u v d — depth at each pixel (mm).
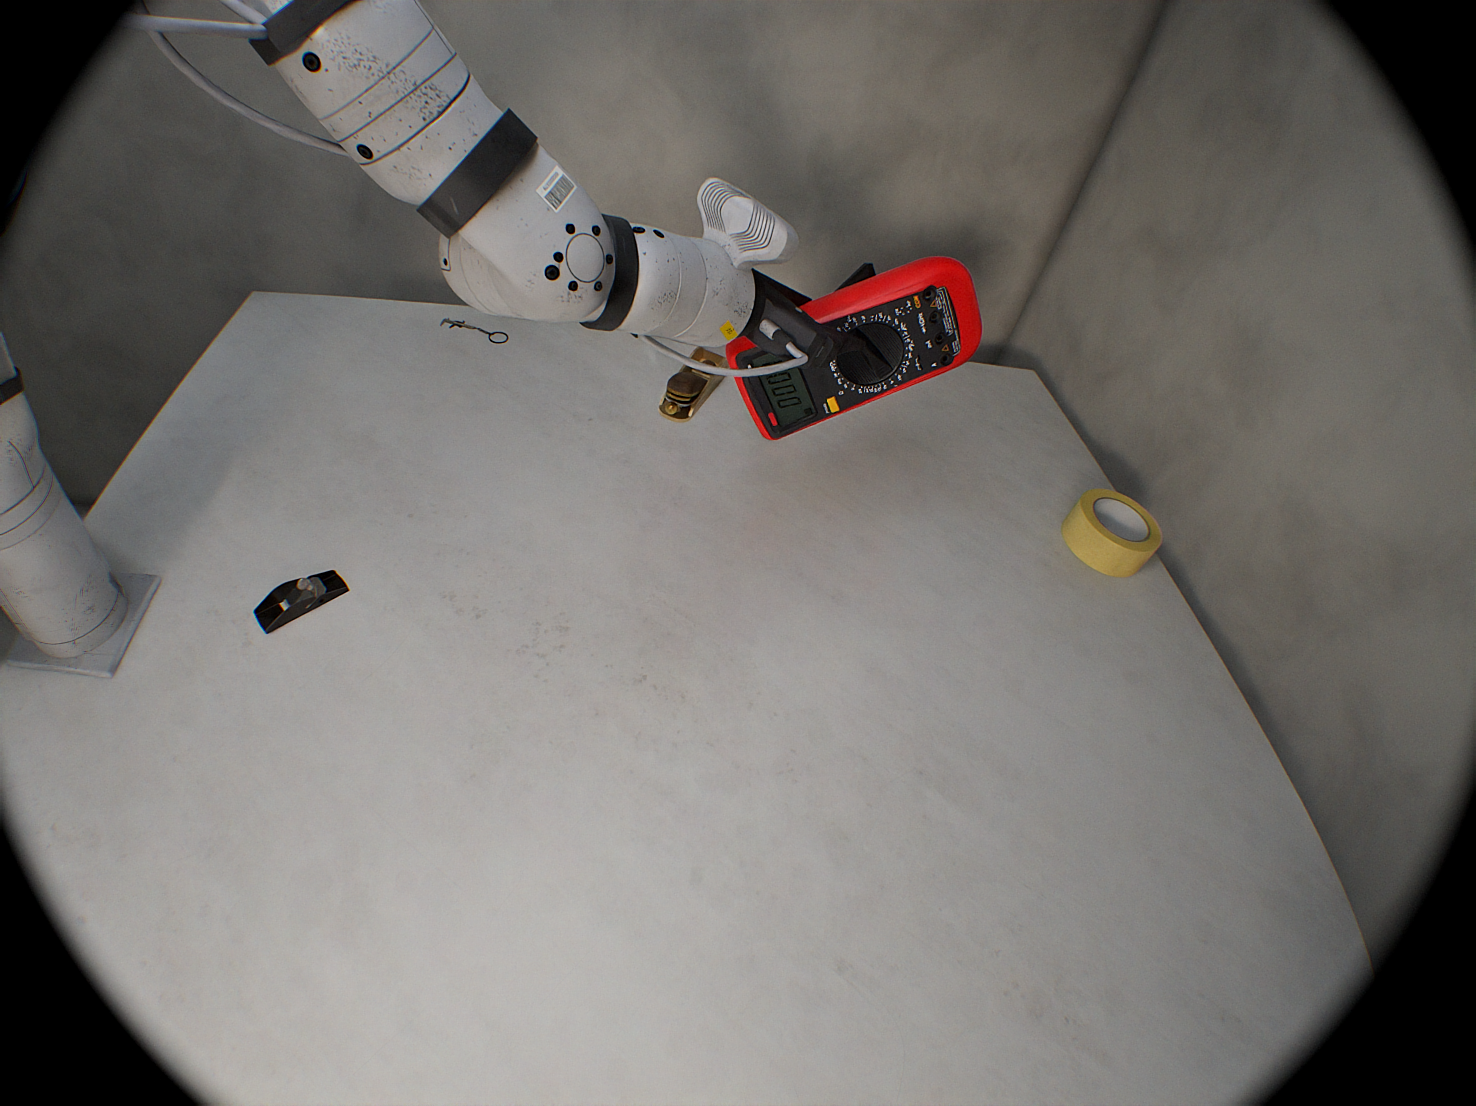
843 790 597
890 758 627
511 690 607
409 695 584
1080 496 971
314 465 748
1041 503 942
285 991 412
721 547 774
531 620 662
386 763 539
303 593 620
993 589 806
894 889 543
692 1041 444
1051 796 626
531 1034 429
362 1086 384
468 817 523
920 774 621
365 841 494
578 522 762
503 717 587
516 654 633
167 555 629
